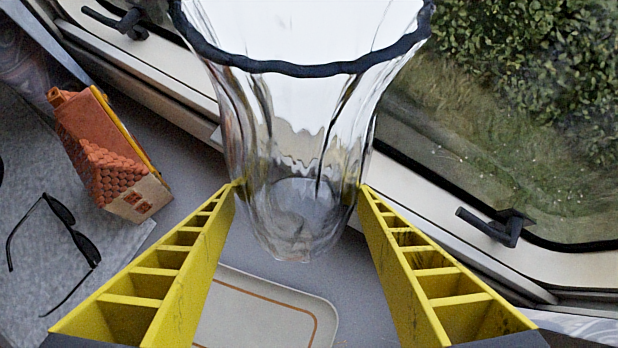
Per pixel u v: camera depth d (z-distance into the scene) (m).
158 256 0.091
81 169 0.269
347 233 0.432
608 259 0.234
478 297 0.071
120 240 0.384
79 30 0.324
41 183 0.390
